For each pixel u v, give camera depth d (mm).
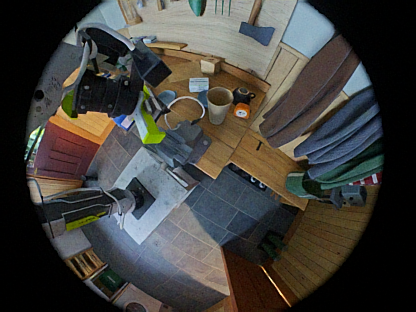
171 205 393
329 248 343
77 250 545
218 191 1236
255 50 337
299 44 209
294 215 1093
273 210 1141
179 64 594
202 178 1279
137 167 434
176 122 473
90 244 860
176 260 976
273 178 818
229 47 392
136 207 330
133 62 107
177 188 412
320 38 125
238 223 1121
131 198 317
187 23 338
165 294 731
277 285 466
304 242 667
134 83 126
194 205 1195
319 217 706
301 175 625
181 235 1088
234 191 1231
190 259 985
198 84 471
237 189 1236
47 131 445
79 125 886
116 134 1459
